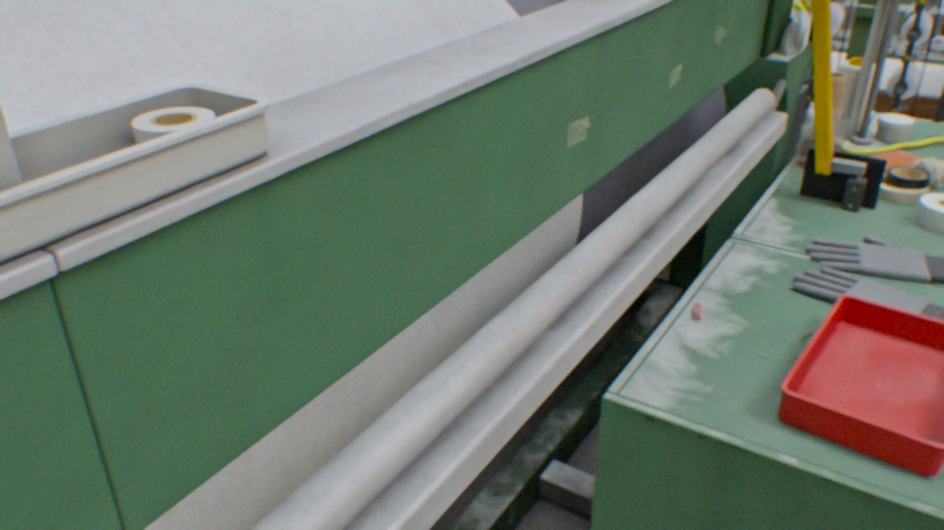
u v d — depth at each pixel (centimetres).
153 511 50.9
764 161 172.7
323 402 111.9
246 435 56.6
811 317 120.1
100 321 43.9
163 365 48.5
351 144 58.2
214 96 52.3
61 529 45.3
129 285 44.9
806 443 95.4
